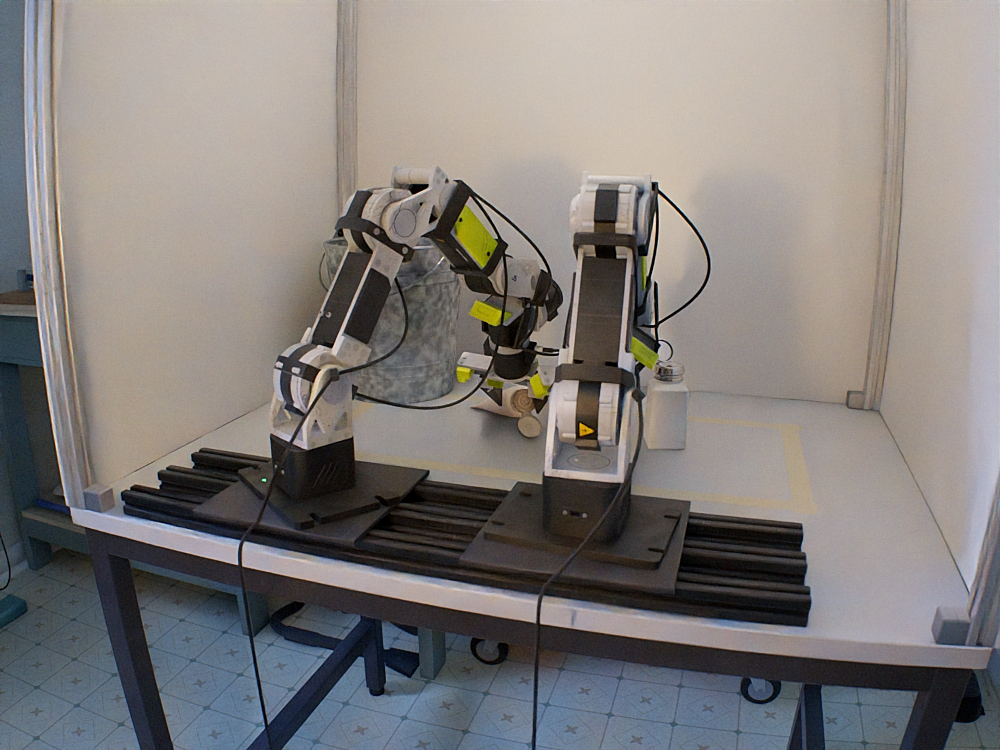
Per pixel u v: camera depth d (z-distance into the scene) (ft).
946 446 2.861
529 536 2.525
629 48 4.316
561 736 5.489
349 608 2.674
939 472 2.923
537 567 2.384
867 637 2.144
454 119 4.725
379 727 5.551
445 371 4.529
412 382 4.390
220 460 3.275
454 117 4.722
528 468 3.500
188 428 3.724
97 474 3.118
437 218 3.026
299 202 4.531
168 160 3.372
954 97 2.870
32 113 2.520
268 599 7.279
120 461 3.258
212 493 3.058
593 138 4.517
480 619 2.525
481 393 4.640
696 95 4.280
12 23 6.567
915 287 3.608
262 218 4.180
